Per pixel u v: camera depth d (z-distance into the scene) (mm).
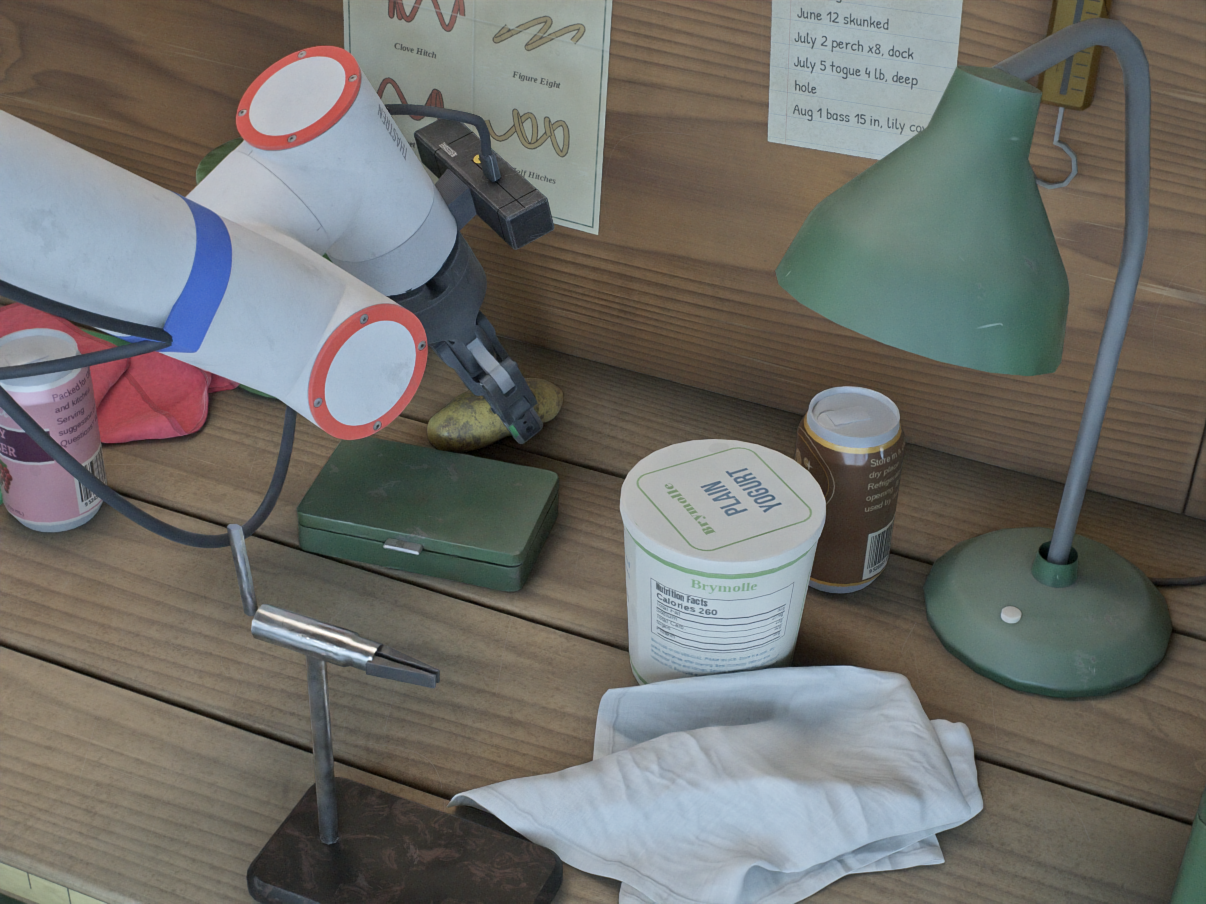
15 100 1522
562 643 1179
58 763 1085
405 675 923
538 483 1257
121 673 1146
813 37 1221
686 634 1090
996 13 1166
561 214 1371
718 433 1363
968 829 1065
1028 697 1153
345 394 1040
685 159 1307
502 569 1206
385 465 1268
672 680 1096
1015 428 1317
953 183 859
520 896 996
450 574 1220
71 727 1108
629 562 1102
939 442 1347
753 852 1031
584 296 1403
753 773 1038
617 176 1336
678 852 1037
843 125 1246
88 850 1034
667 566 1065
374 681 1147
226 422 1356
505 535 1213
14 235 856
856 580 1212
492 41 1317
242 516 1271
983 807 1079
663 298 1376
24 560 1228
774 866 1022
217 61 1422
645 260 1364
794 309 1336
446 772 1088
